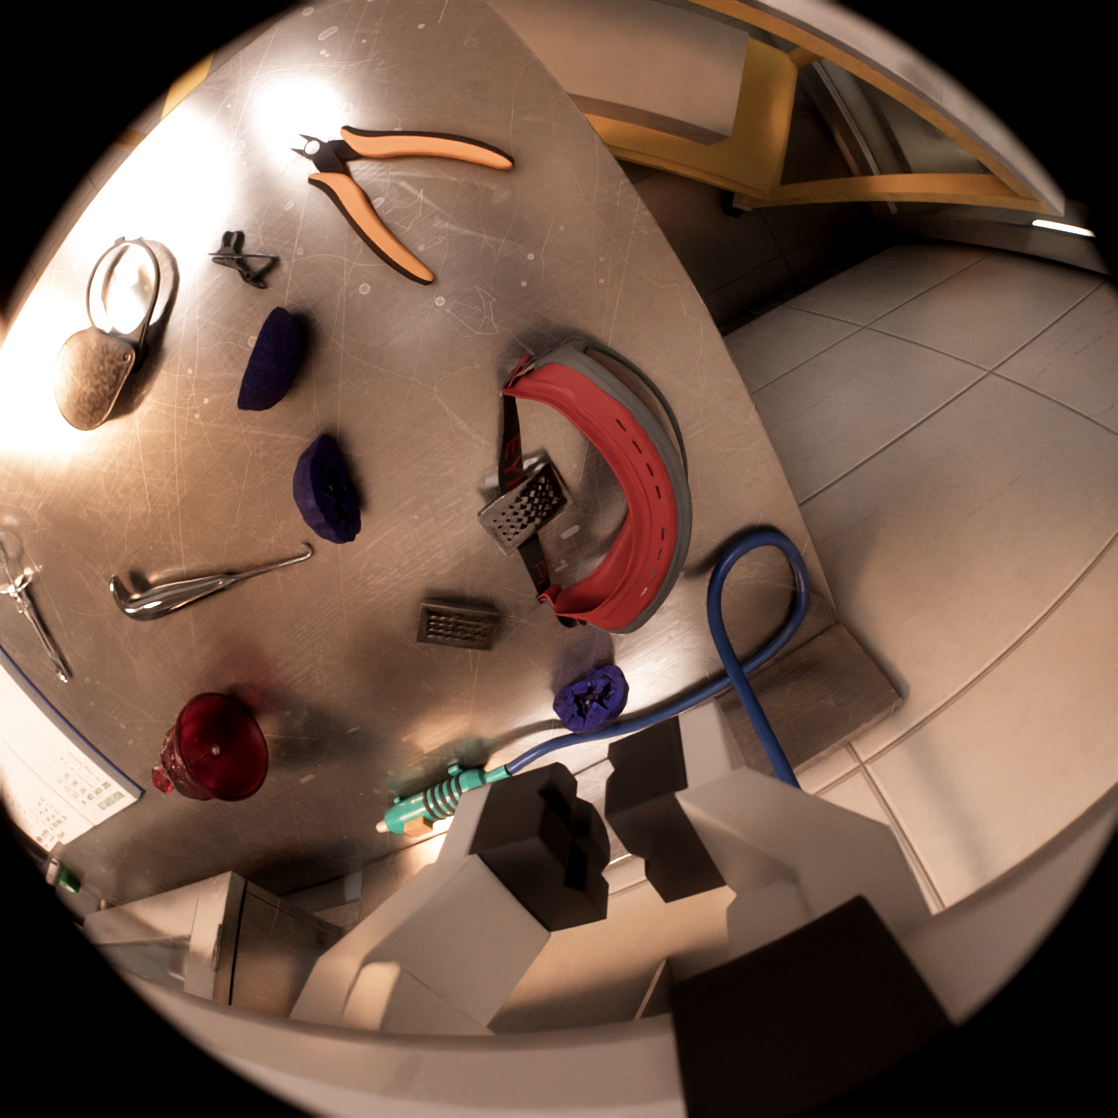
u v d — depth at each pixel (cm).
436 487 31.9
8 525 26.2
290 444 29.1
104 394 23.2
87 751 37.6
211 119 18.0
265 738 39.9
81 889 56.3
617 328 28.9
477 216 24.7
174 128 17.4
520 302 27.4
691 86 61.6
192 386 26.0
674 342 29.7
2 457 23.7
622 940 33.1
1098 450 34.3
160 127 17.0
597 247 26.4
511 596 36.4
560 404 25.0
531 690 40.7
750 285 110.4
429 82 20.1
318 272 24.6
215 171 19.9
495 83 20.7
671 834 5.4
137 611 29.9
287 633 35.2
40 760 37.1
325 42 17.2
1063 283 52.5
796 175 97.0
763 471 34.5
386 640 36.7
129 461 27.1
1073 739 23.0
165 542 30.3
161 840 47.0
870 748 34.0
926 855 25.5
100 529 28.7
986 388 50.8
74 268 19.7
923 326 68.0
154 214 20.0
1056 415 40.8
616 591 29.3
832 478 57.4
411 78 19.7
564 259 26.6
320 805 44.9
